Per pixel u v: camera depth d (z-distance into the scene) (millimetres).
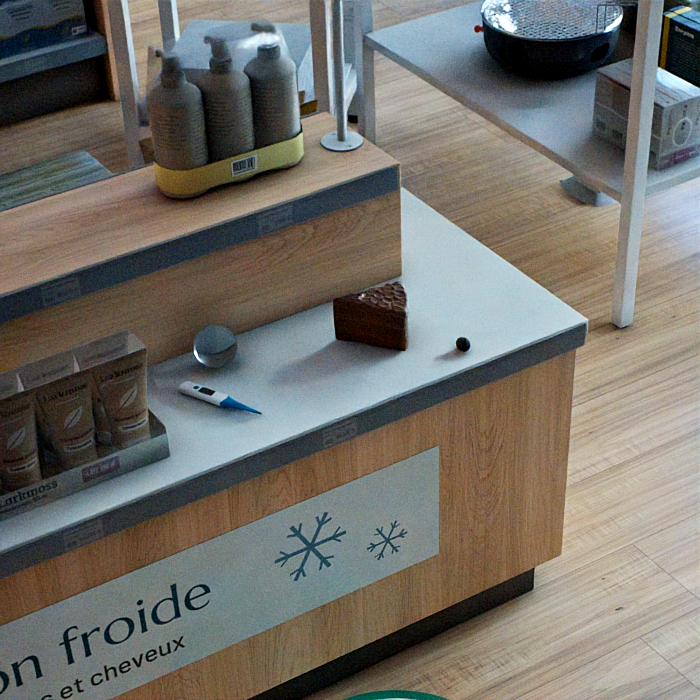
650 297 3280
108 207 2181
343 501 2229
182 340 2223
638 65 2838
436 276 2371
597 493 2820
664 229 3478
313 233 2239
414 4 4401
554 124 3246
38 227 2147
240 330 2268
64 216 2167
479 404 2267
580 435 2945
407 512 2314
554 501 2487
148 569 2102
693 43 3215
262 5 4425
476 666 2513
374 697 2469
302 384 2178
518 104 3316
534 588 2642
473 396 2251
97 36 3914
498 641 2553
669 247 3422
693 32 3202
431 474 2296
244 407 2128
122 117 3947
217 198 2191
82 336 2129
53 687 2131
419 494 2306
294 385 2176
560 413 2374
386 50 3541
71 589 2050
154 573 2112
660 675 2487
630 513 2777
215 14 4390
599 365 3107
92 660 2142
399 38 3572
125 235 2125
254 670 2332
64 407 1955
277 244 2217
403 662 2524
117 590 2093
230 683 2320
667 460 2883
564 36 3314
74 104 4000
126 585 2097
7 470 1956
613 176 3080
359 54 3634
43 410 1949
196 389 2155
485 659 2524
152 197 2198
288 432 2099
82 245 2109
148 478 2035
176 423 2120
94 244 2110
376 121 3893
